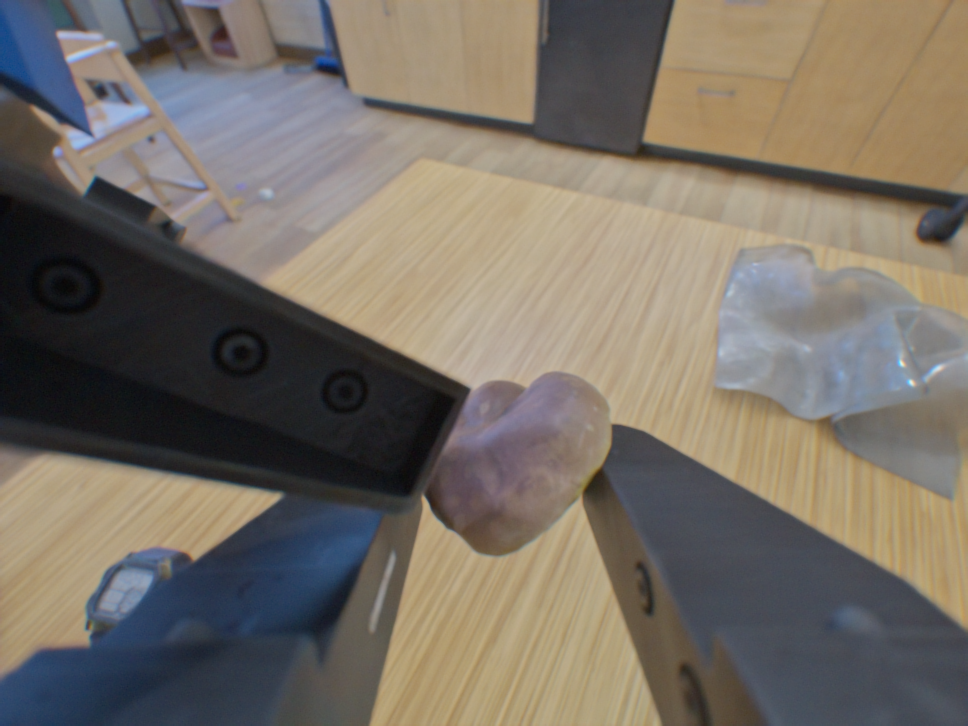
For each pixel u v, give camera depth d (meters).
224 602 0.066
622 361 0.419
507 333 0.453
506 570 0.306
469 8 2.076
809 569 0.064
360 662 0.067
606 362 0.420
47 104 0.076
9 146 0.054
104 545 0.337
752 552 0.068
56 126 1.415
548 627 0.283
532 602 0.292
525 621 0.286
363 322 0.478
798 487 0.330
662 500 0.083
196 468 0.050
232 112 2.984
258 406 0.073
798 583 0.062
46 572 0.326
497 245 0.553
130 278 0.064
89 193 0.099
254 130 2.756
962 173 1.613
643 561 0.072
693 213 1.859
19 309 0.060
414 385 0.082
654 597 0.067
